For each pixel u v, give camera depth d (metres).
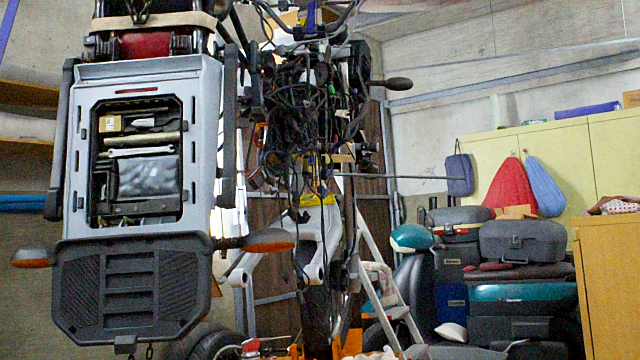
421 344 3.497
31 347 2.780
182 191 1.205
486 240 4.065
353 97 2.405
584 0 5.145
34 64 2.955
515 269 4.001
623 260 1.656
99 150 1.290
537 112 5.348
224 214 3.939
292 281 4.468
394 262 5.813
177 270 1.163
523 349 3.944
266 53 1.673
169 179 1.239
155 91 1.273
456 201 5.709
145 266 1.181
